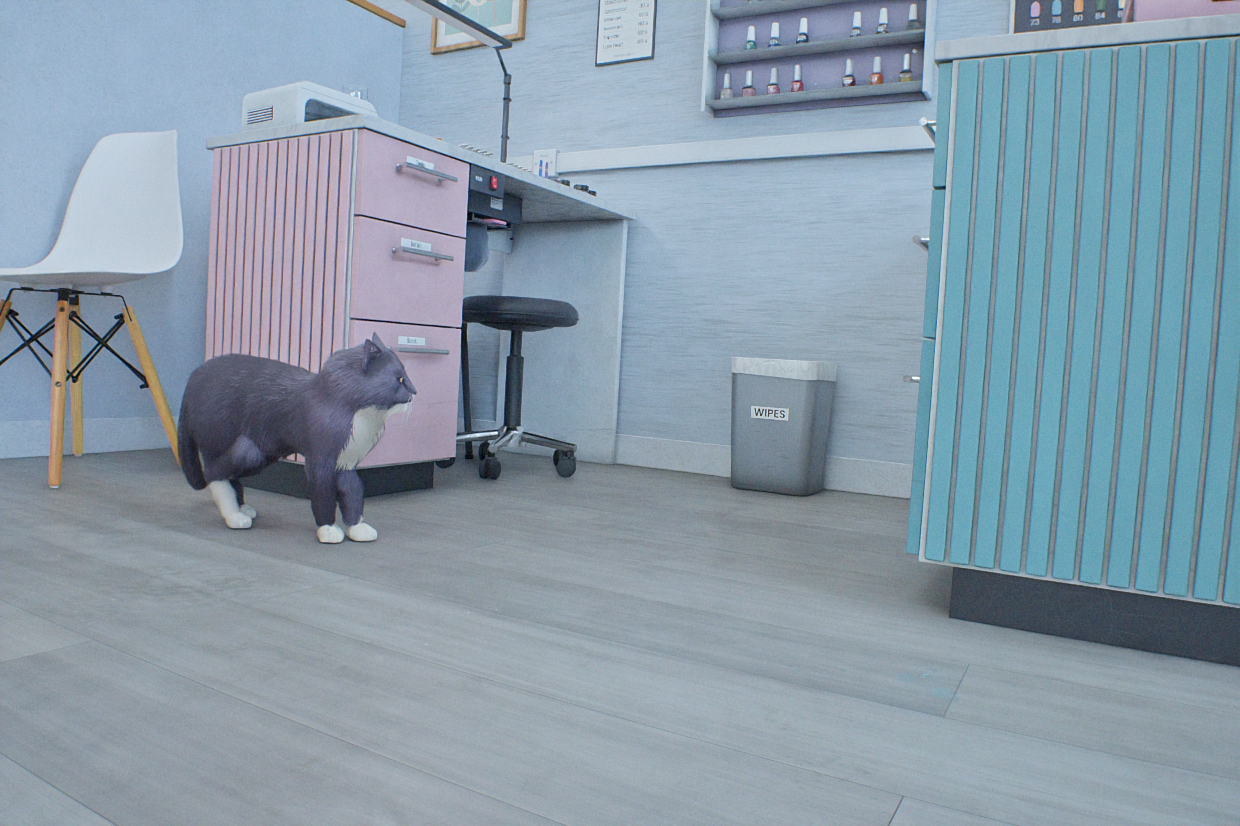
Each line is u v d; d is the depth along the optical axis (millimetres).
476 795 612
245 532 1411
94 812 548
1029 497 1083
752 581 1284
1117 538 1027
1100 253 1031
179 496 1690
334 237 1680
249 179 1805
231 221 1837
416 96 3049
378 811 581
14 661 791
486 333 2914
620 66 2636
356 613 1019
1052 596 1073
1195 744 750
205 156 2443
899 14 2212
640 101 2605
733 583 1266
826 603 1181
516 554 1375
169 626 926
